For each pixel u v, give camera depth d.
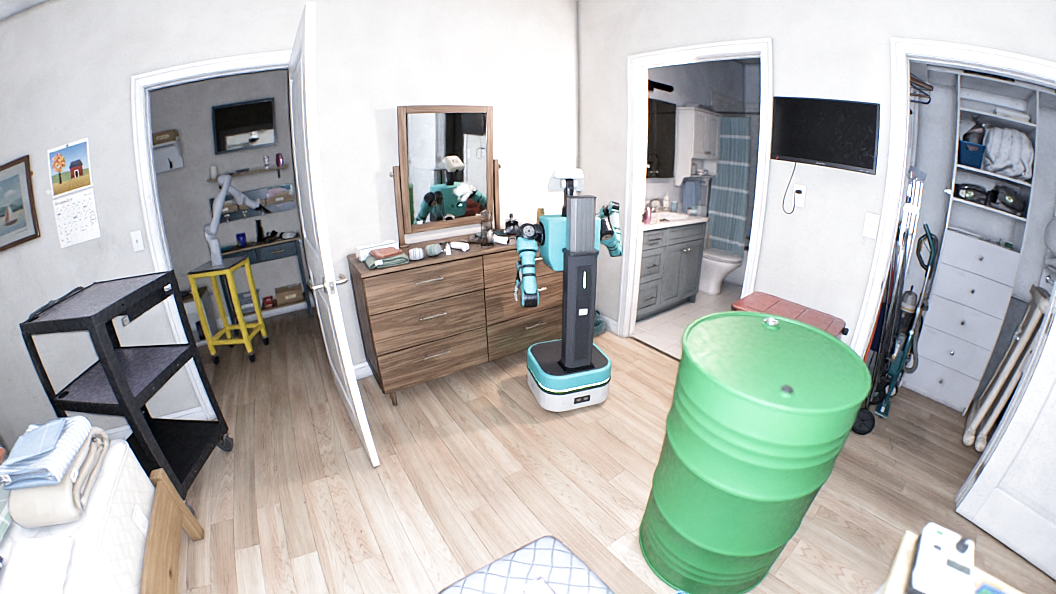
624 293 2.905
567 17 2.512
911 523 1.065
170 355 1.370
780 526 0.877
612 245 2.243
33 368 1.089
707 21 1.760
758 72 3.856
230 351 2.772
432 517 1.474
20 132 0.774
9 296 0.926
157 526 0.834
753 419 0.805
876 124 1.156
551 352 2.303
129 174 1.318
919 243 1.723
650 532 1.225
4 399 0.928
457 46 2.168
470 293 2.233
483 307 2.313
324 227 1.309
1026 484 0.659
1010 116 1.050
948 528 0.945
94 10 0.839
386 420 2.088
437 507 1.528
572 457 1.828
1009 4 0.444
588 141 2.853
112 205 1.298
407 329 2.071
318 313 2.101
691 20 1.839
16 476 0.409
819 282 1.663
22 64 0.638
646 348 2.854
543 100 2.646
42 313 0.861
